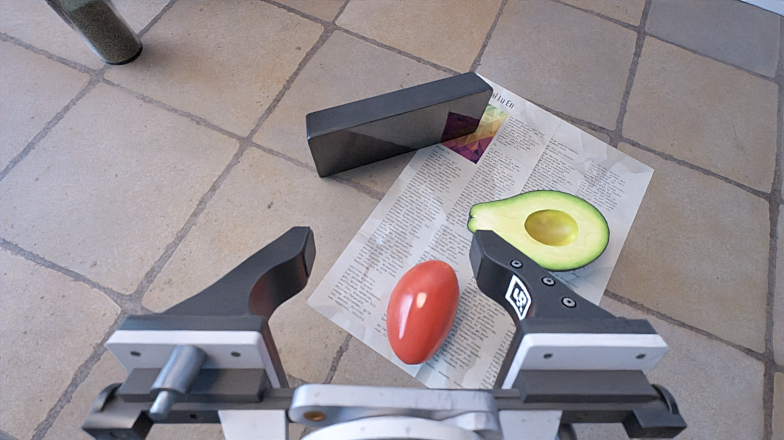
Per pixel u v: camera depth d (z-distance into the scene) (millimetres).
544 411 103
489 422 84
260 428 96
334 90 348
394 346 239
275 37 365
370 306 278
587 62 386
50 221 282
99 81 331
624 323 107
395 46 373
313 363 260
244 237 290
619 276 302
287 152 320
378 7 391
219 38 360
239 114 330
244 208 298
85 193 293
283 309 272
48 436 233
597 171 337
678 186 338
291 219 298
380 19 385
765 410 273
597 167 339
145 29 357
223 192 302
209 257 282
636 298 296
